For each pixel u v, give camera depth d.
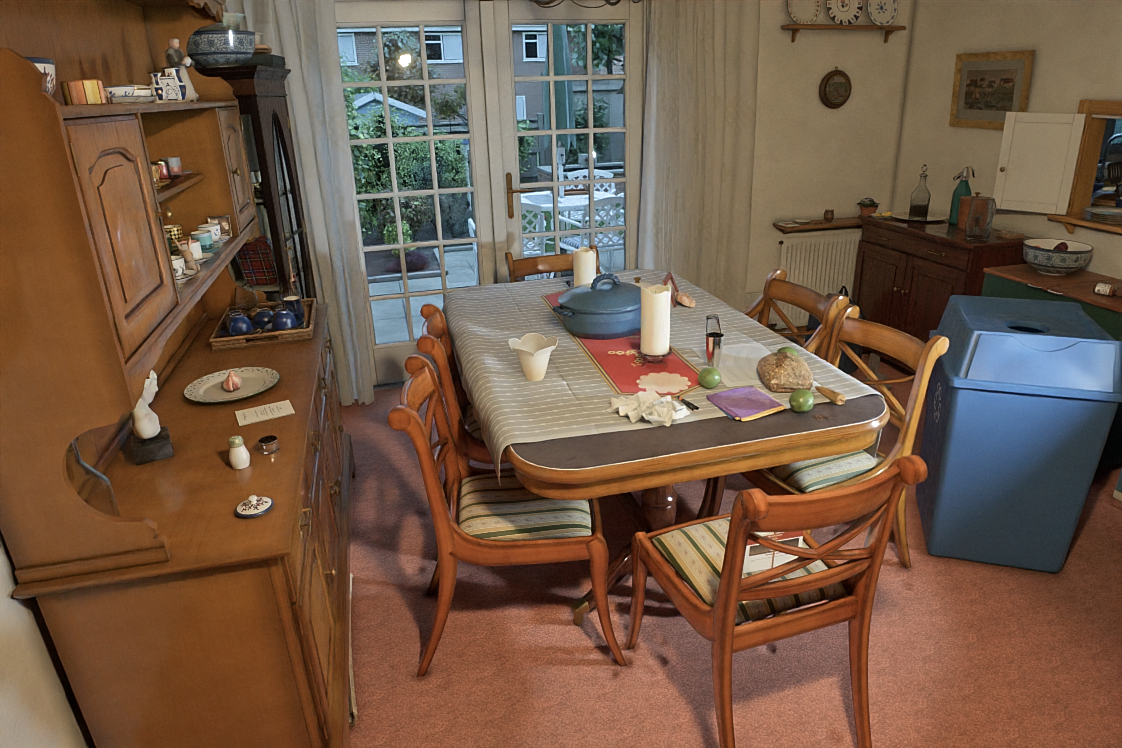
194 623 1.385
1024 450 2.251
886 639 2.136
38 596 1.281
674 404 1.862
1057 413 2.174
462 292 3.066
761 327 2.527
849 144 4.234
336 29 3.225
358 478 3.147
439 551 1.902
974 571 2.417
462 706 1.952
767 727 1.855
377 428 3.616
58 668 1.376
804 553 1.476
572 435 1.792
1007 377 2.179
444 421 2.174
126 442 1.796
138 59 2.304
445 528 1.878
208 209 2.297
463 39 3.619
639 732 1.855
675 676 2.033
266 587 1.400
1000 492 2.328
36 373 1.155
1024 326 2.392
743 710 1.910
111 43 2.058
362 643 2.190
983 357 2.190
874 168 4.336
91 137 1.164
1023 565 2.398
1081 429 2.167
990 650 2.072
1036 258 3.062
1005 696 1.910
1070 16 3.127
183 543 1.375
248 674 1.458
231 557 1.331
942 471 2.370
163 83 1.848
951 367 2.307
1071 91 3.179
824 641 2.140
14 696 1.210
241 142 2.582
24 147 1.041
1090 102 3.085
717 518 2.004
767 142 4.091
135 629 1.356
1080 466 2.210
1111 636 2.096
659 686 2.000
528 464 1.671
